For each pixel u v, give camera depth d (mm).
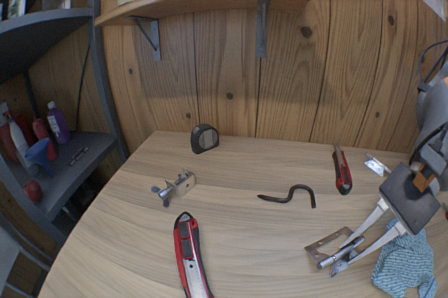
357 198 283
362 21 248
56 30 229
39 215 197
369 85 337
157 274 177
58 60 399
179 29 344
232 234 243
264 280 177
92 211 249
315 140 465
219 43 358
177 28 343
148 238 226
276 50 348
